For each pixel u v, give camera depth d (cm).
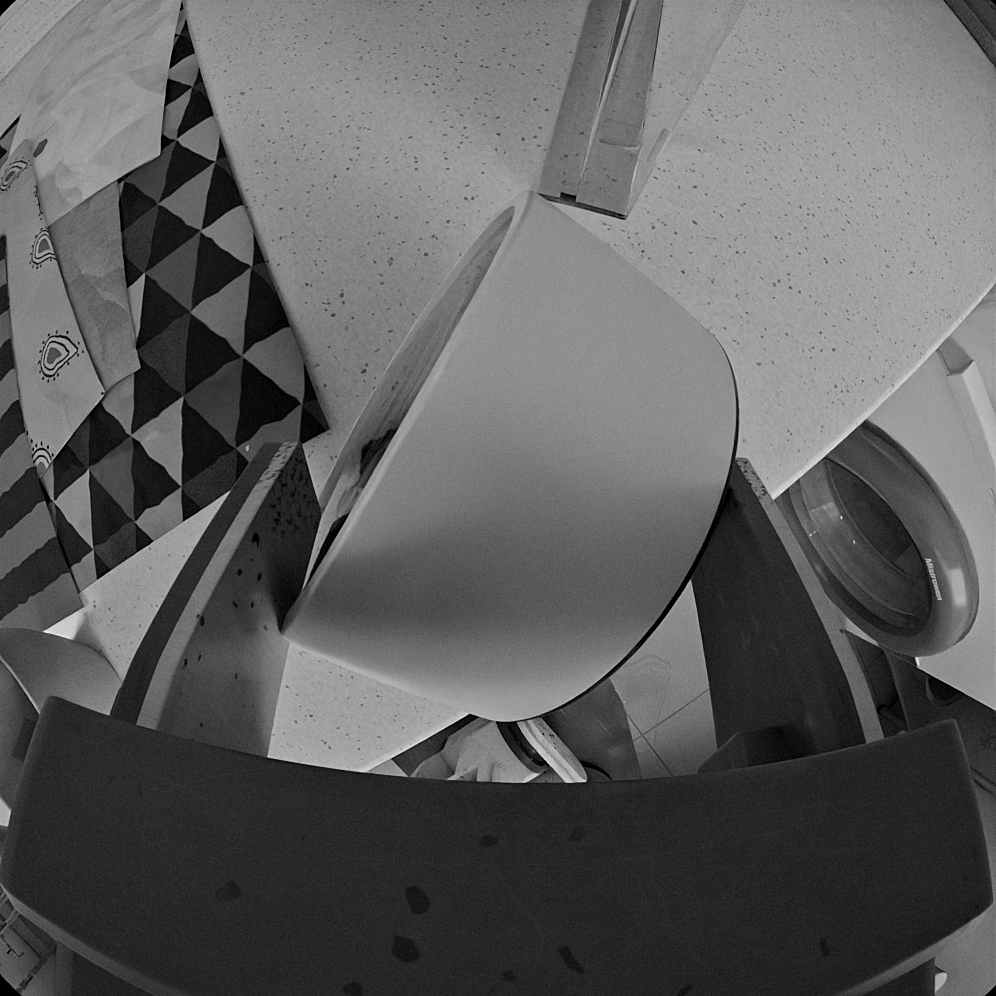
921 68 16.3
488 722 77.8
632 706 112.4
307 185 17.2
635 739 113.1
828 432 18.1
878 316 17.7
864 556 78.0
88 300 17.1
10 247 16.4
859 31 16.2
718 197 17.3
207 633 5.8
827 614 5.9
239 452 17.4
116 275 17.0
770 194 17.3
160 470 17.8
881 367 17.9
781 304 17.7
